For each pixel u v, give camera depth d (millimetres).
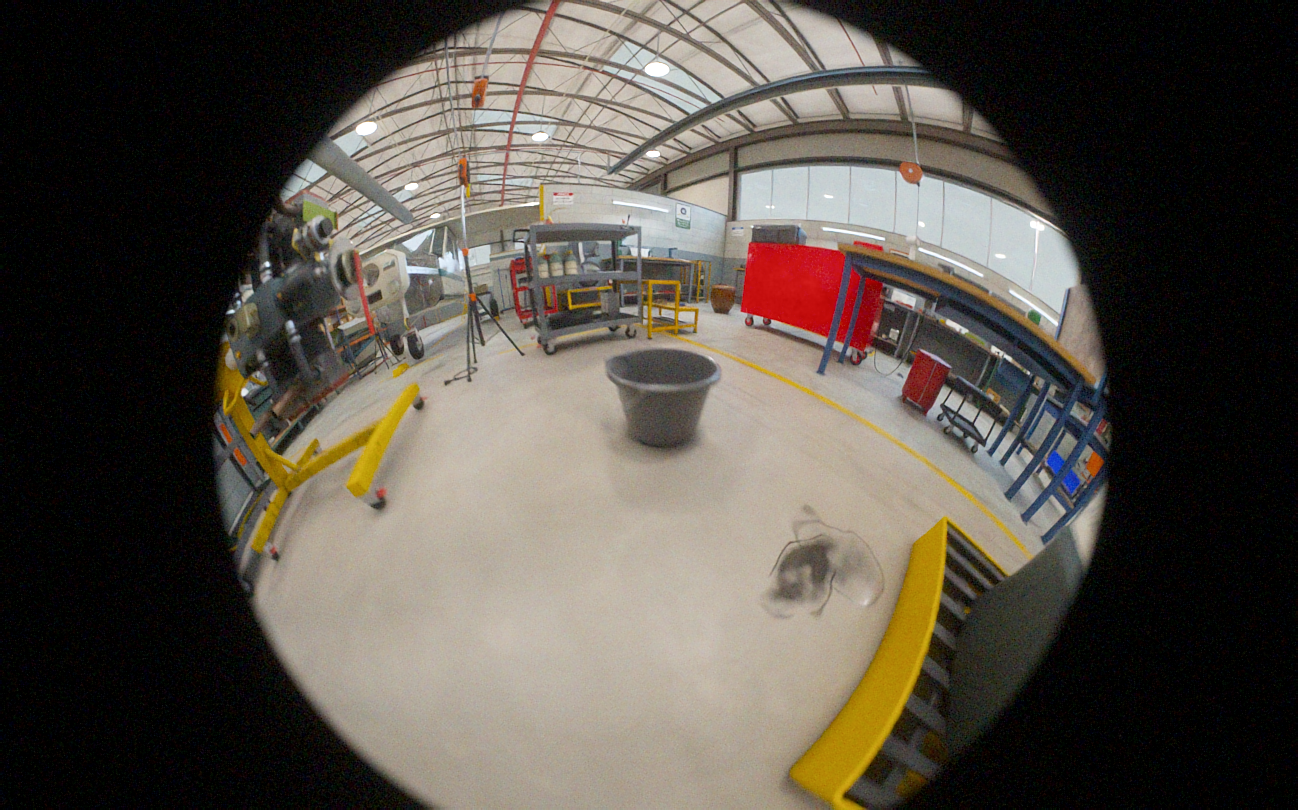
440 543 381
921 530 395
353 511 335
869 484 573
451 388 1107
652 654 278
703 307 3864
